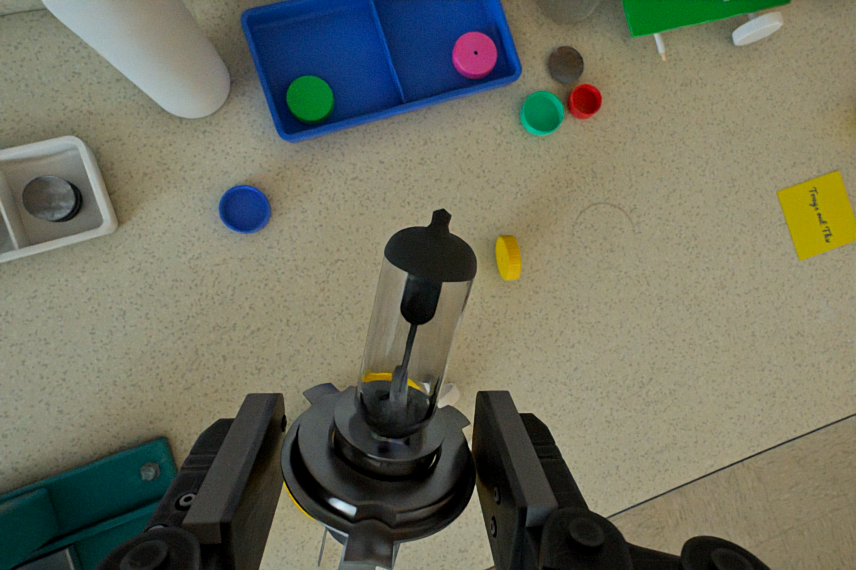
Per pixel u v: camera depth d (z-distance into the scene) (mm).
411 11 451
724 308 493
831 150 517
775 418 498
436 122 454
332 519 90
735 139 500
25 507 358
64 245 400
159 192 416
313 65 436
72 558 380
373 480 95
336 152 440
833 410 508
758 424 495
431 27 453
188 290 417
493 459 94
